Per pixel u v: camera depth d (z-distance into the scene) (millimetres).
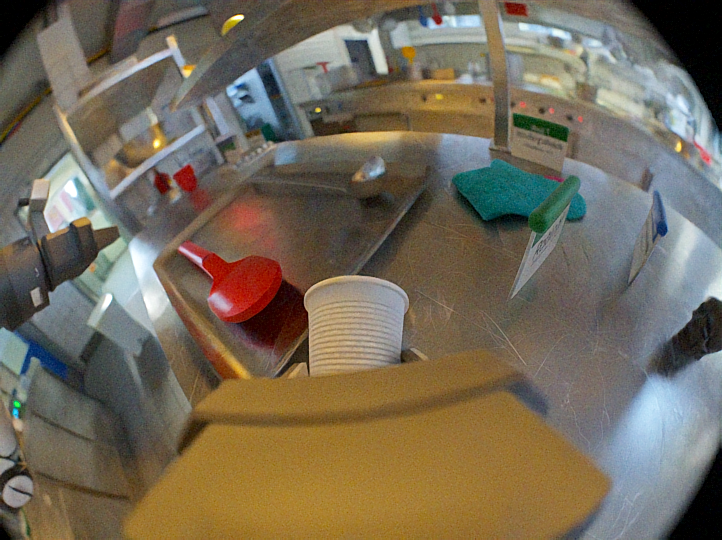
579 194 188
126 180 613
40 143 699
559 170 245
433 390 51
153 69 502
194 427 50
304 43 2729
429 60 2556
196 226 437
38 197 90
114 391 1443
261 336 207
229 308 212
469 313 166
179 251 373
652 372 63
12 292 67
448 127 1250
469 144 360
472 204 232
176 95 507
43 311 1308
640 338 84
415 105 1240
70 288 1633
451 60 2348
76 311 1750
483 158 313
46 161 881
